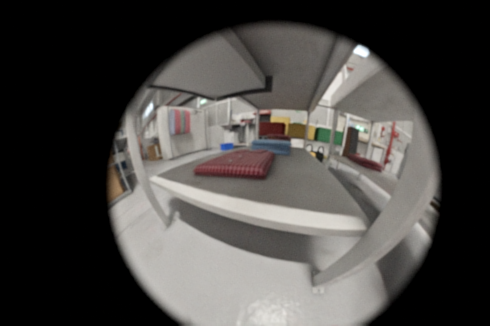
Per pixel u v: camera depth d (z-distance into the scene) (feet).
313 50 0.510
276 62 0.898
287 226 0.422
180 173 0.875
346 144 6.336
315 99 2.003
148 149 7.161
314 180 0.857
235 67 0.701
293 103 2.988
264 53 0.674
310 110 3.058
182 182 0.679
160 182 0.646
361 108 1.892
